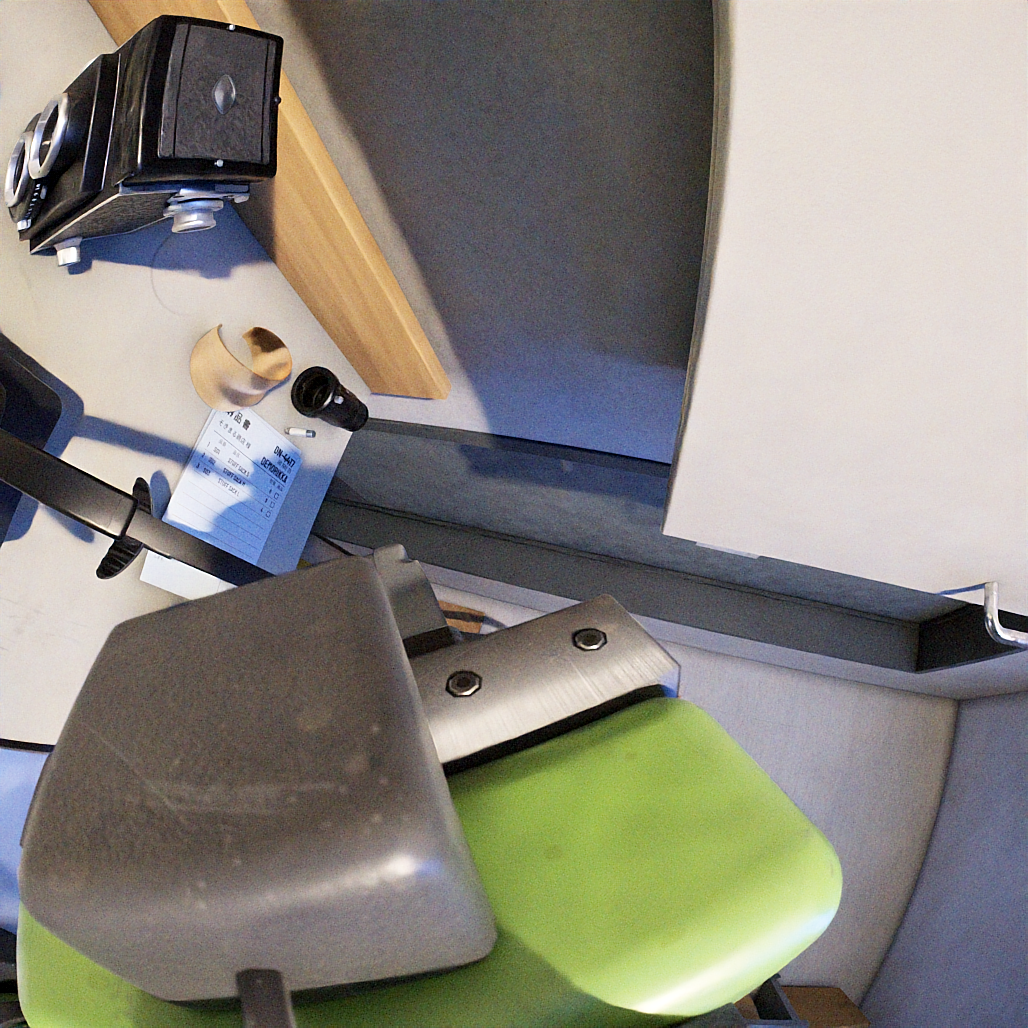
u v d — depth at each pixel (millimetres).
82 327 199
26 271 151
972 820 993
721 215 103
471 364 449
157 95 94
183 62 93
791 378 149
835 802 1346
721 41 61
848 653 1144
